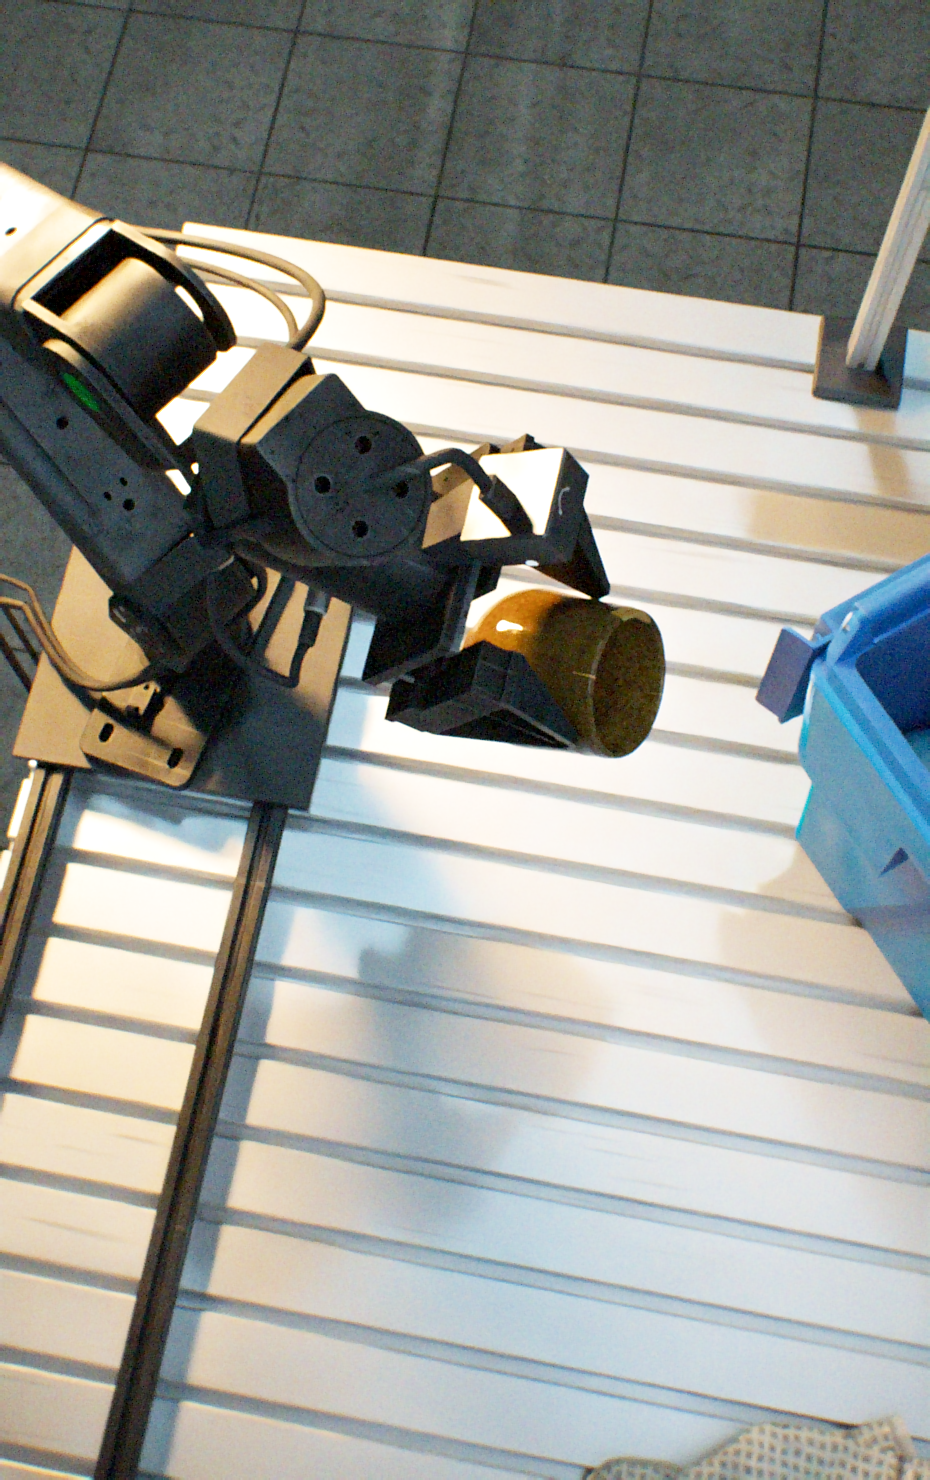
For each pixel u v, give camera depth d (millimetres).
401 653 812
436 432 1289
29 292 770
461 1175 1095
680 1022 1116
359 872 1157
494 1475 1020
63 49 2286
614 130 2218
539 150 2209
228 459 718
